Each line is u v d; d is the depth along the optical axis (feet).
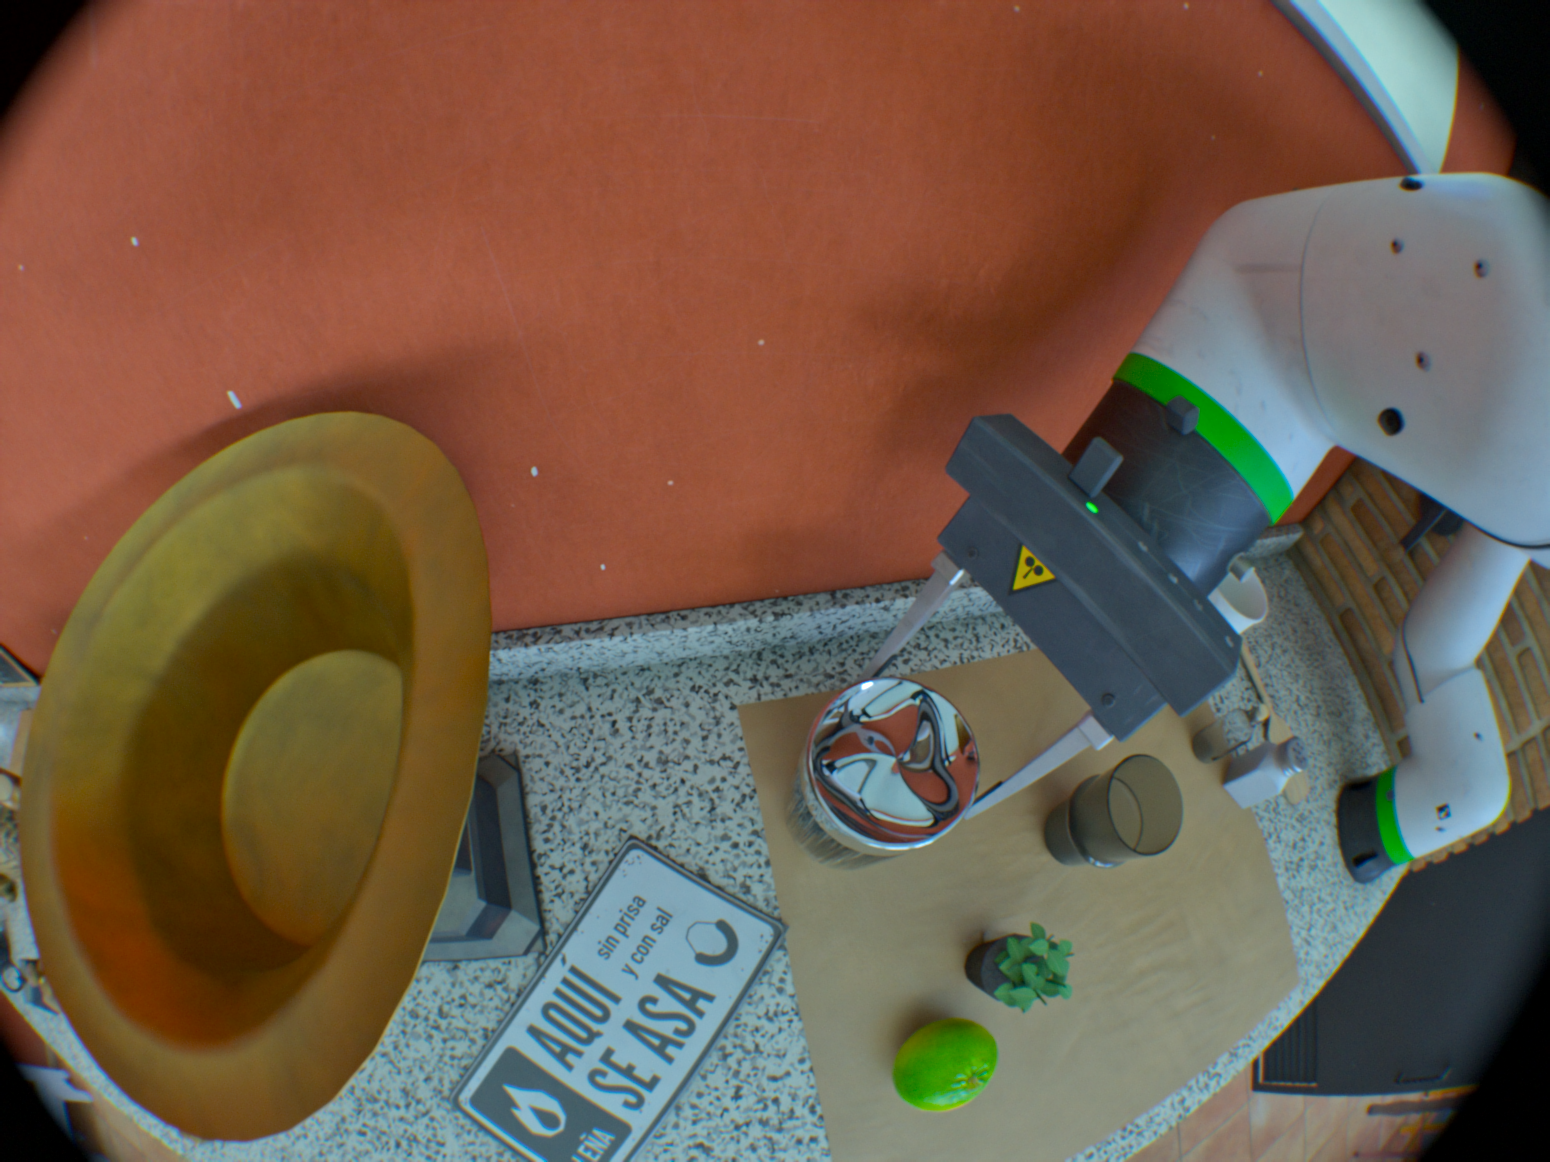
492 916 0.989
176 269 0.399
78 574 0.719
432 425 0.832
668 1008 0.998
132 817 0.347
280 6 0.189
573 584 1.297
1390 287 0.165
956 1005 1.002
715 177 0.601
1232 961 0.935
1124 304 0.835
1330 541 1.715
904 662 1.604
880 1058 0.927
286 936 0.458
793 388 0.939
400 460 0.555
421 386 0.762
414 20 0.304
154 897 0.300
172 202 0.315
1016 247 0.733
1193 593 0.440
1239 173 0.543
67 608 0.782
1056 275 0.781
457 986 0.967
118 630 0.419
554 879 1.180
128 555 0.452
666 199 0.616
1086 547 0.483
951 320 0.854
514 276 0.659
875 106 0.531
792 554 1.359
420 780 0.348
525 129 0.484
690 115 0.519
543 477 0.997
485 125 0.462
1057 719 1.487
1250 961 0.916
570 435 0.930
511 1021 0.930
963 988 1.029
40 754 0.233
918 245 0.726
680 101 0.500
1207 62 0.372
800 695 1.530
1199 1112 1.970
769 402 0.957
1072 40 0.411
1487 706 0.539
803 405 0.975
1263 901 1.032
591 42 0.407
